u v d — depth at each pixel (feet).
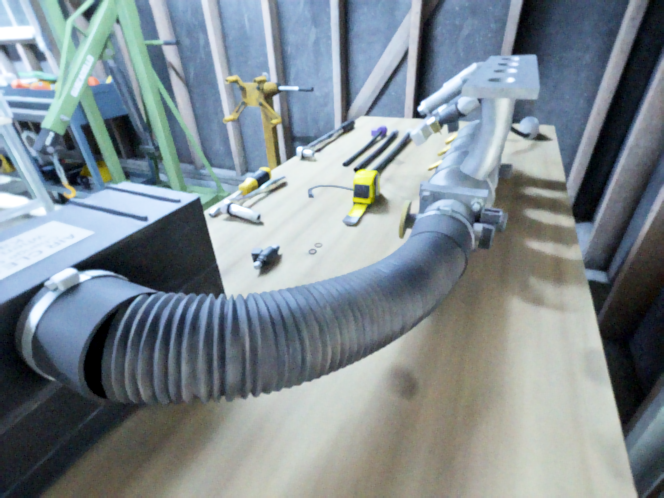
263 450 0.975
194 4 6.976
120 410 1.073
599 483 0.873
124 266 0.989
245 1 6.507
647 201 3.895
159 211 1.099
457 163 1.837
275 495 0.881
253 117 7.693
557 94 5.186
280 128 7.196
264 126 6.479
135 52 5.892
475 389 1.103
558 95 5.186
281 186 2.604
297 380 0.843
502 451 0.944
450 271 1.217
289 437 1.002
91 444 1.008
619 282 3.384
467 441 0.970
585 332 1.280
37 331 0.743
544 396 1.074
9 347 0.779
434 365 1.186
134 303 0.751
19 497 0.862
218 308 0.766
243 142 8.160
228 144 8.387
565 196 2.232
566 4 4.685
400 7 5.497
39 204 8.064
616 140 5.162
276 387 0.819
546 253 1.712
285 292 0.872
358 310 0.889
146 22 7.675
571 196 5.511
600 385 1.098
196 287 1.263
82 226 1.035
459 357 1.210
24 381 0.819
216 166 8.926
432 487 0.879
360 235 1.942
